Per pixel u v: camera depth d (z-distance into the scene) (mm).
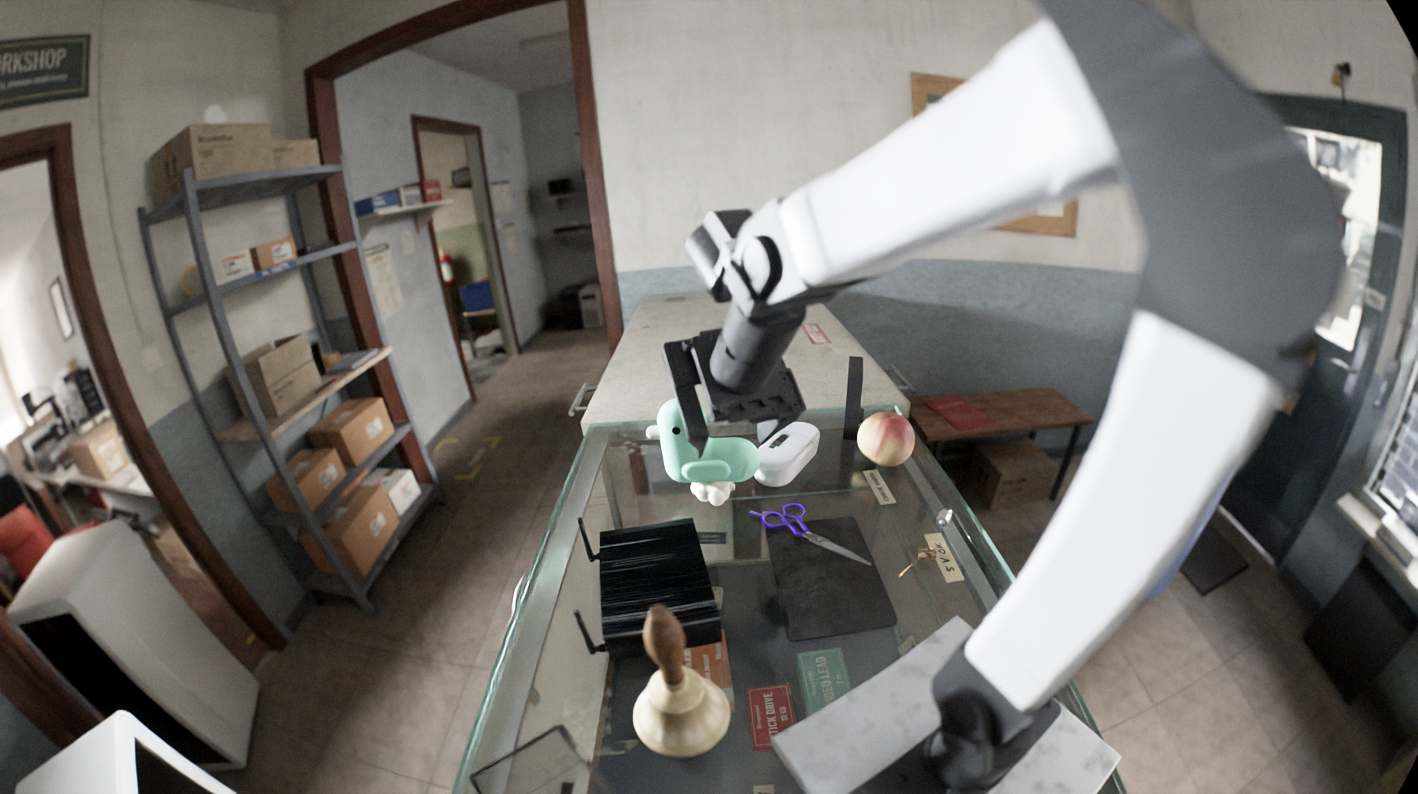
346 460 1586
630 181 1516
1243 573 992
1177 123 60
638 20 1231
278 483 1276
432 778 933
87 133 417
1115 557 125
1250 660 684
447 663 1322
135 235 723
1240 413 71
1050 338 1715
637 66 1315
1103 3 60
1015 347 1748
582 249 4726
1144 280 93
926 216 173
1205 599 998
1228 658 749
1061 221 1456
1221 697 654
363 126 1861
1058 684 150
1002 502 1743
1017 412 1643
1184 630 941
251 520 1265
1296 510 840
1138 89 66
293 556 1459
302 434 1607
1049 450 1986
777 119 1394
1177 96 56
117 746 192
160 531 1528
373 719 1080
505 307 3934
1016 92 111
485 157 3383
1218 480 84
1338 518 577
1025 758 230
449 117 2741
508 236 3935
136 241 732
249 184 978
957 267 1606
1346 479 556
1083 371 1780
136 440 779
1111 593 126
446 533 1961
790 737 297
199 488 1035
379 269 2170
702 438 431
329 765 891
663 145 1453
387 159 2126
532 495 2203
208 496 1072
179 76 699
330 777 855
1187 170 63
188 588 1456
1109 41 66
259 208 1284
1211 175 57
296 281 1560
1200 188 62
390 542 1716
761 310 306
